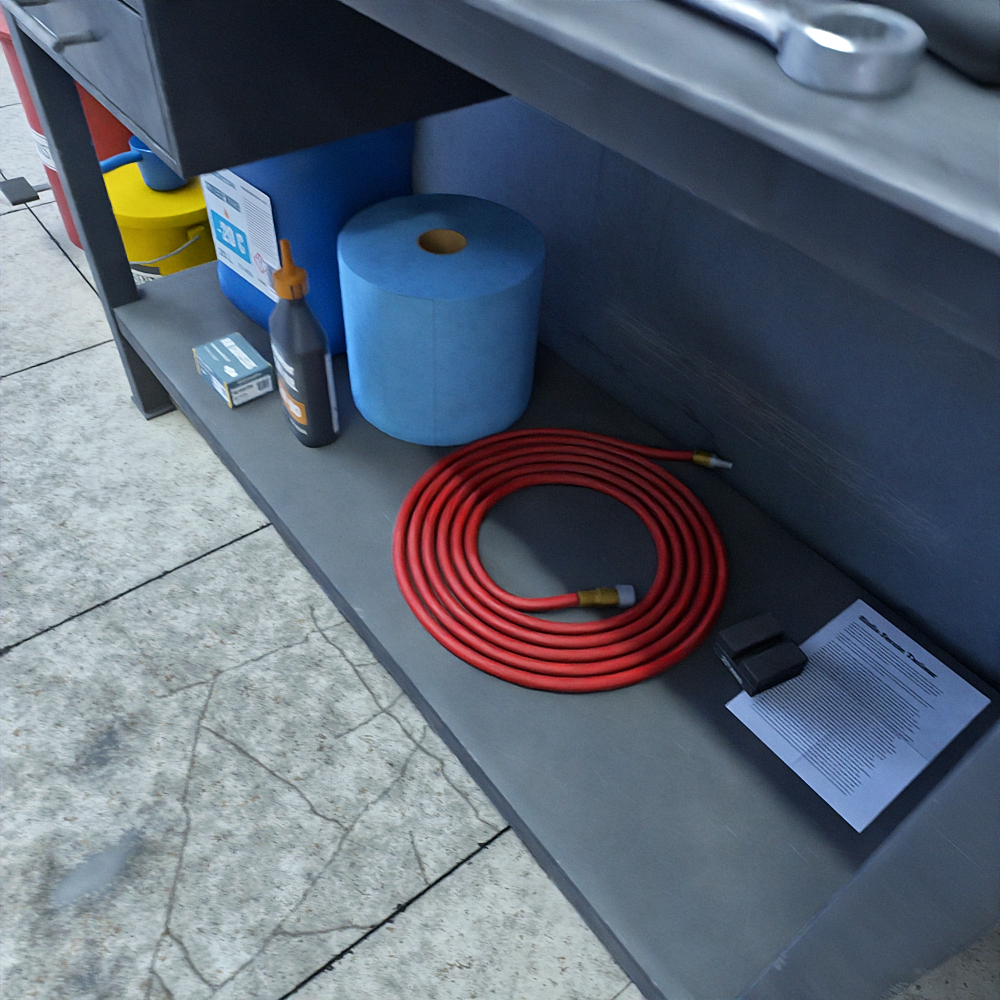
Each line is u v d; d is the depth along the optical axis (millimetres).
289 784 1035
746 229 959
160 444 1435
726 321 1041
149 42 699
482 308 999
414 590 957
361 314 1040
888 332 873
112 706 1095
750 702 892
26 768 1033
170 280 1385
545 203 1218
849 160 230
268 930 920
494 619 932
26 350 1592
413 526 1021
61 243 1856
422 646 921
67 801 1007
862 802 822
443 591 956
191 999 872
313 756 1061
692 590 976
